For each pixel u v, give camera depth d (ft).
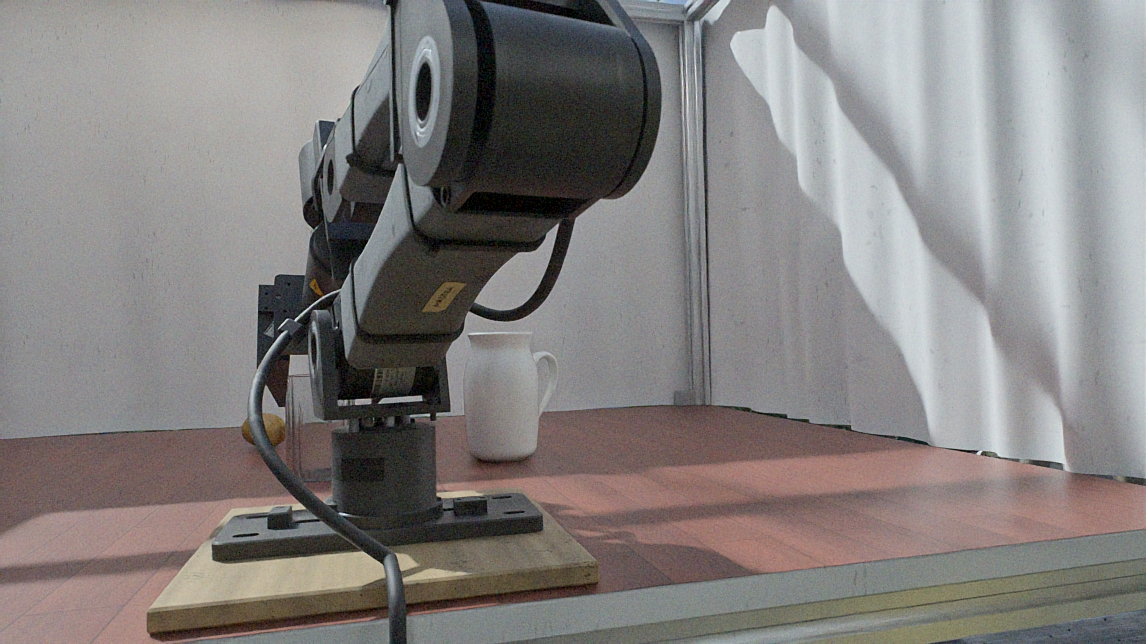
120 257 3.940
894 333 3.076
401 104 0.943
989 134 2.546
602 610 1.279
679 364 4.663
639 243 4.666
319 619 1.188
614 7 0.950
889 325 3.094
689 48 4.623
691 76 4.621
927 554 1.458
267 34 4.156
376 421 1.606
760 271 4.103
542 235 1.086
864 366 3.190
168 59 4.000
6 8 3.803
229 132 4.068
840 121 3.350
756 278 4.130
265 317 2.046
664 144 4.700
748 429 3.379
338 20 4.213
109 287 3.922
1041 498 1.897
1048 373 2.418
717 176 4.584
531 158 0.842
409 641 1.194
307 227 4.172
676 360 4.660
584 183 0.903
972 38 2.625
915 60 2.860
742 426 3.492
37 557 1.581
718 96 4.581
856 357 3.241
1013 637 8.009
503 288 4.430
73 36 3.909
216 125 4.043
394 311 1.317
